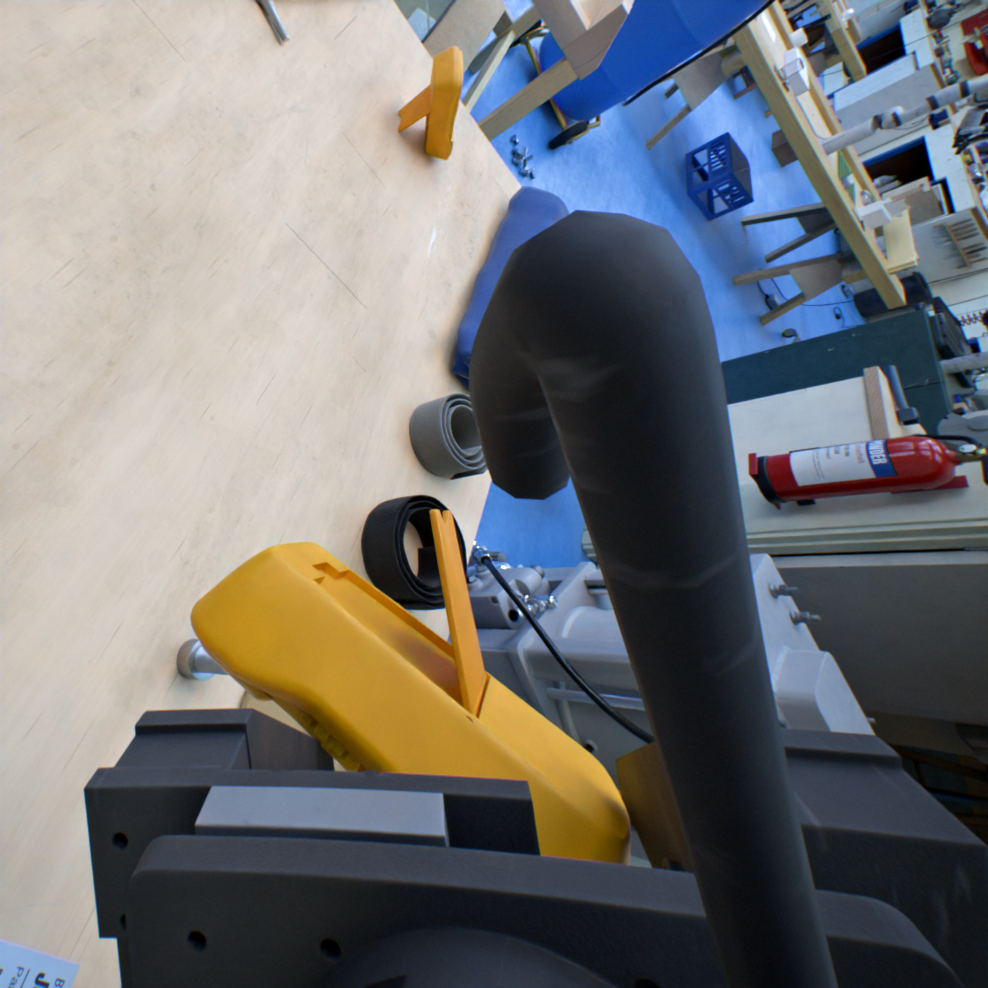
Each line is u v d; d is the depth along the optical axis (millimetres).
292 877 95
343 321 767
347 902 94
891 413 2234
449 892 91
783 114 3954
